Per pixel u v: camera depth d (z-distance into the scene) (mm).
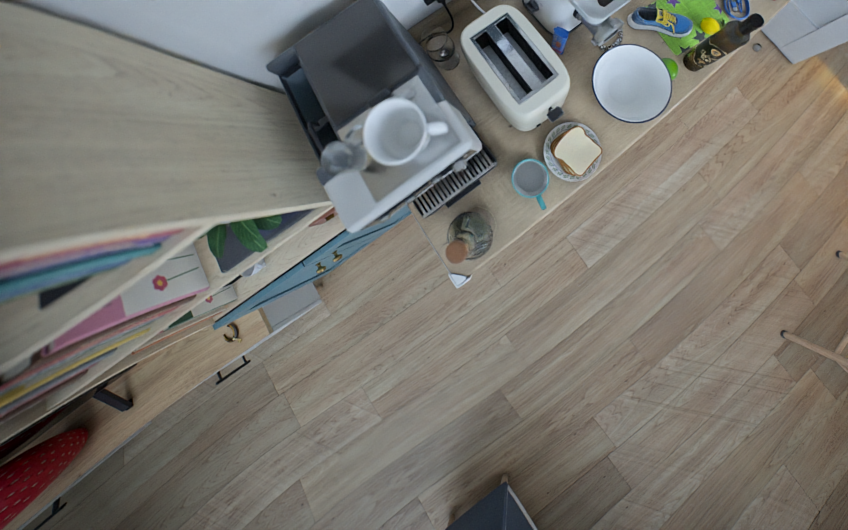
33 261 227
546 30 865
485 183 773
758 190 1560
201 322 795
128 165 281
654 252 1496
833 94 1693
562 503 1169
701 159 1621
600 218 1554
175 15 406
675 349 1356
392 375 1355
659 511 1146
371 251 1534
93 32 323
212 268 595
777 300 1394
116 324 441
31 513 885
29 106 234
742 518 1130
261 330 1019
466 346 1394
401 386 1339
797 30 1602
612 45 858
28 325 315
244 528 1167
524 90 745
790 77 1733
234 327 1011
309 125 489
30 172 213
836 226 1480
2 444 728
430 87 502
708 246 1492
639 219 1546
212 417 1288
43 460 848
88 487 1234
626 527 1134
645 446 1229
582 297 1448
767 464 1181
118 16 352
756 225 1509
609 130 802
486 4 918
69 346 396
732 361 1323
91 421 935
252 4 484
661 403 1284
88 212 228
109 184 254
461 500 1181
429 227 745
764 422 1231
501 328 1416
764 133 1646
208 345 999
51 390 502
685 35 855
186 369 974
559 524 1145
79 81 280
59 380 485
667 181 1595
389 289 1478
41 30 274
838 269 1416
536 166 776
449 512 1167
